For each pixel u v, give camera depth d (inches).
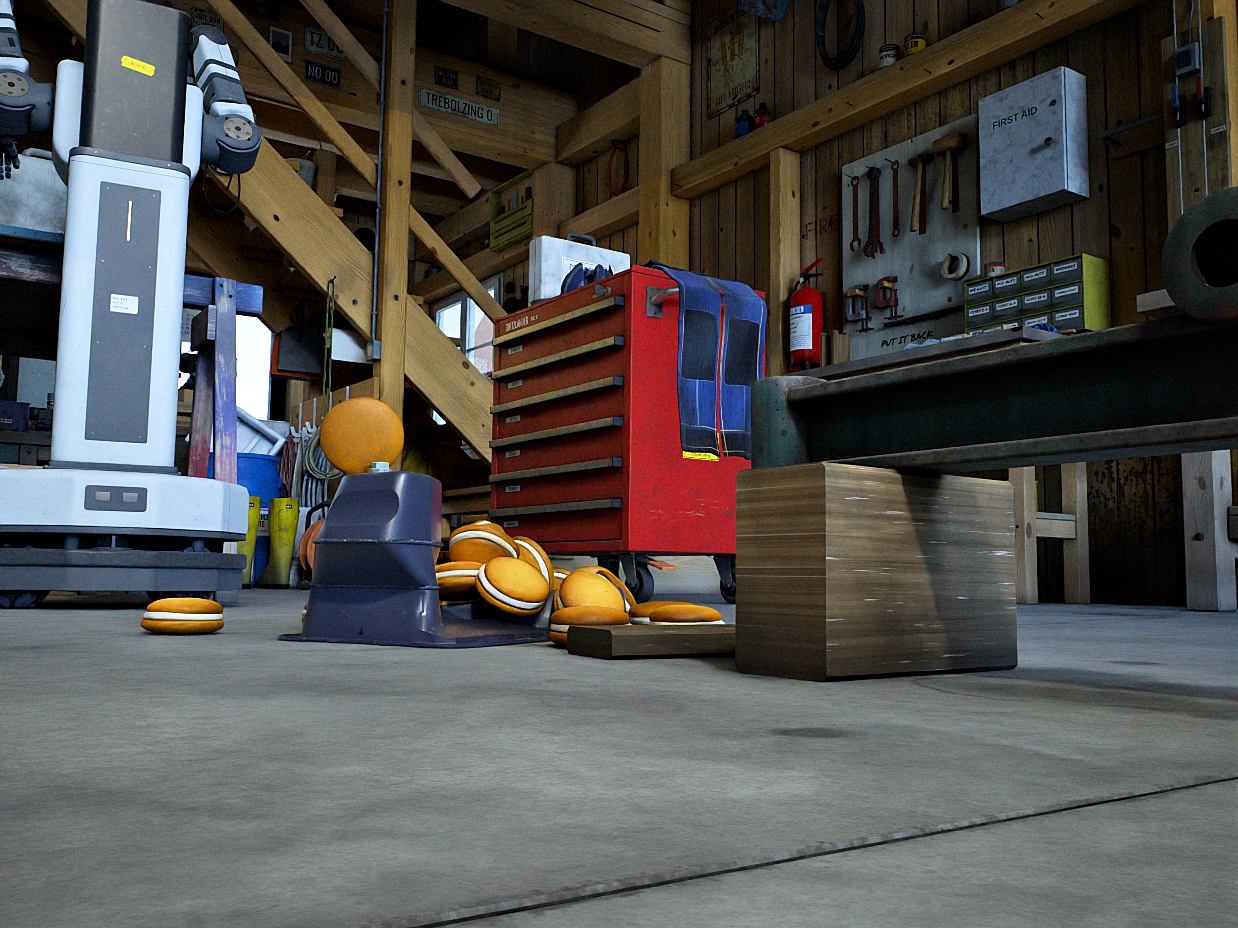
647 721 20.95
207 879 9.79
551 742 18.14
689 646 37.66
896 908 9.19
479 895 9.41
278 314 224.04
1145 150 151.54
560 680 28.99
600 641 36.95
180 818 12.19
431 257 335.23
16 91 85.32
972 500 33.73
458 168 213.18
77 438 78.88
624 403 111.51
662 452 112.45
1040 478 161.44
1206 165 137.87
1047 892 9.73
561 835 11.63
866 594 30.52
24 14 198.44
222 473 103.02
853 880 10.03
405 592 43.18
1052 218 162.69
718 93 229.59
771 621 31.11
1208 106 137.48
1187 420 25.70
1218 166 136.63
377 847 11.01
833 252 199.38
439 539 45.51
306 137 264.82
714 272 227.01
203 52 96.61
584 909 9.05
